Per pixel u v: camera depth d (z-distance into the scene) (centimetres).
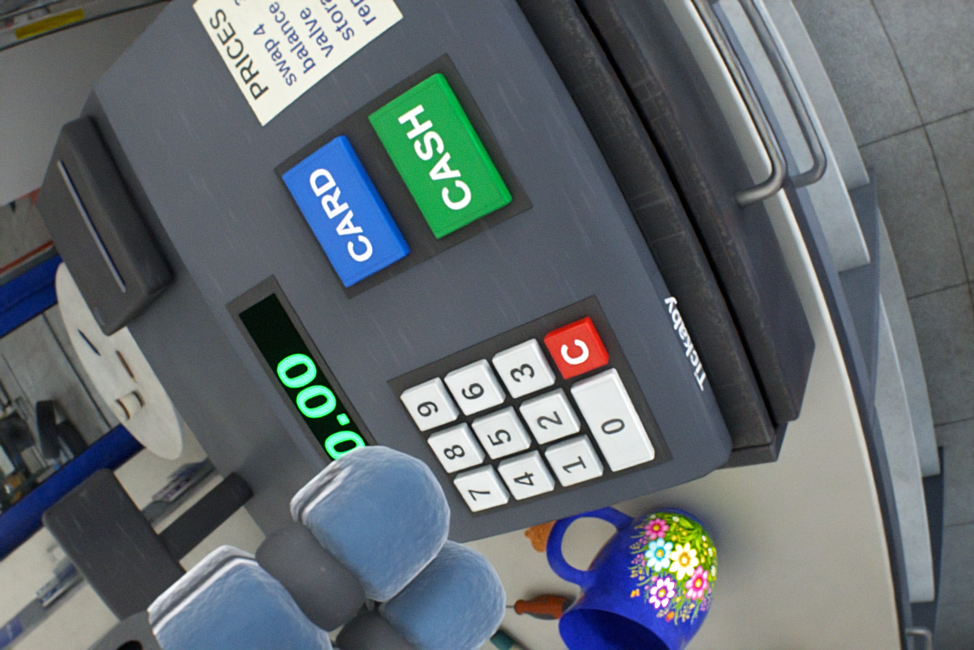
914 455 77.6
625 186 26.1
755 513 42.9
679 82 26.1
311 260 29.8
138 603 34.2
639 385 27.3
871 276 67.2
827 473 37.8
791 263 33.0
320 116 26.7
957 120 86.6
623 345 26.8
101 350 163.9
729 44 24.2
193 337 35.6
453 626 7.9
